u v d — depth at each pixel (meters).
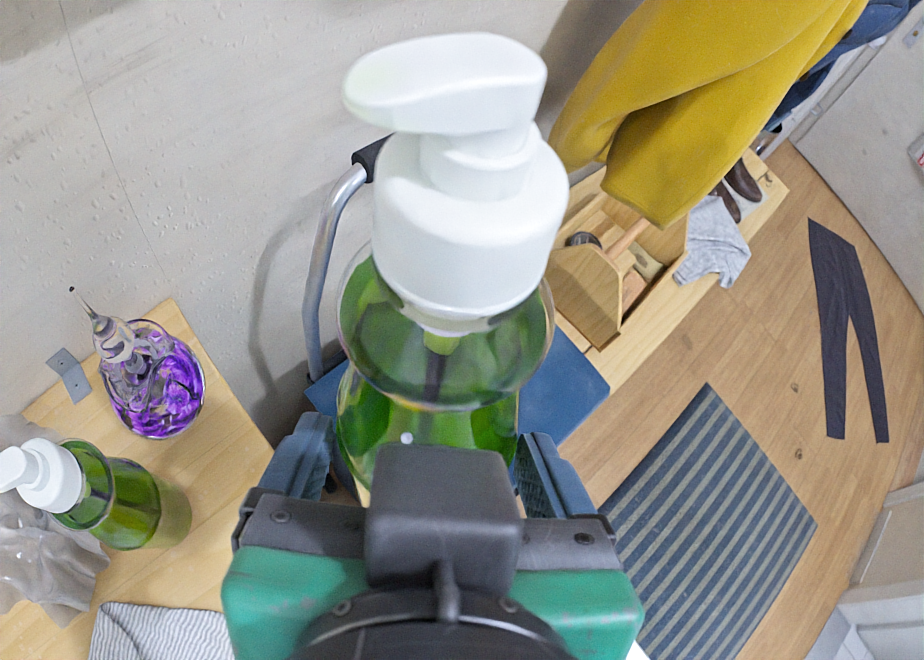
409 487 0.090
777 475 1.436
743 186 1.203
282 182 0.446
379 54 0.069
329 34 0.337
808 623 1.254
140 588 0.333
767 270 1.778
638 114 0.568
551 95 0.690
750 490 1.396
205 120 0.319
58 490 0.179
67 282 0.319
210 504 0.378
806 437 1.524
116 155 0.278
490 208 0.083
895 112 1.642
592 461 1.337
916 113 1.551
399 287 0.096
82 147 0.249
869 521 1.453
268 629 0.079
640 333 0.981
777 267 1.801
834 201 2.124
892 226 1.956
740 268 1.097
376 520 0.081
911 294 2.025
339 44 0.353
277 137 0.392
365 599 0.076
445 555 0.083
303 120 0.398
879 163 1.853
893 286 2.014
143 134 0.284
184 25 0.241
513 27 0.487
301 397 0.980
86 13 0.182
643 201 0.596
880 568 1.247
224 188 0.392
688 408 1.458
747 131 0.459
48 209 0.258
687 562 1.269
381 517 0.081
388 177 0.084
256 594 0.078
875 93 1.676
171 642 0.318
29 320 0.306
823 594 1.304
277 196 0.457
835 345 1.717
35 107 0.198
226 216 0.423
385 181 0.084
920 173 1.687
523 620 0.076
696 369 1.523
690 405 1.464
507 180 0.081
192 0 0.230
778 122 1.328
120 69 0.230
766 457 1.453
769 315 1.690
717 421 1.463
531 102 0.072
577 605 0.086
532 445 0.173
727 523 1.338
